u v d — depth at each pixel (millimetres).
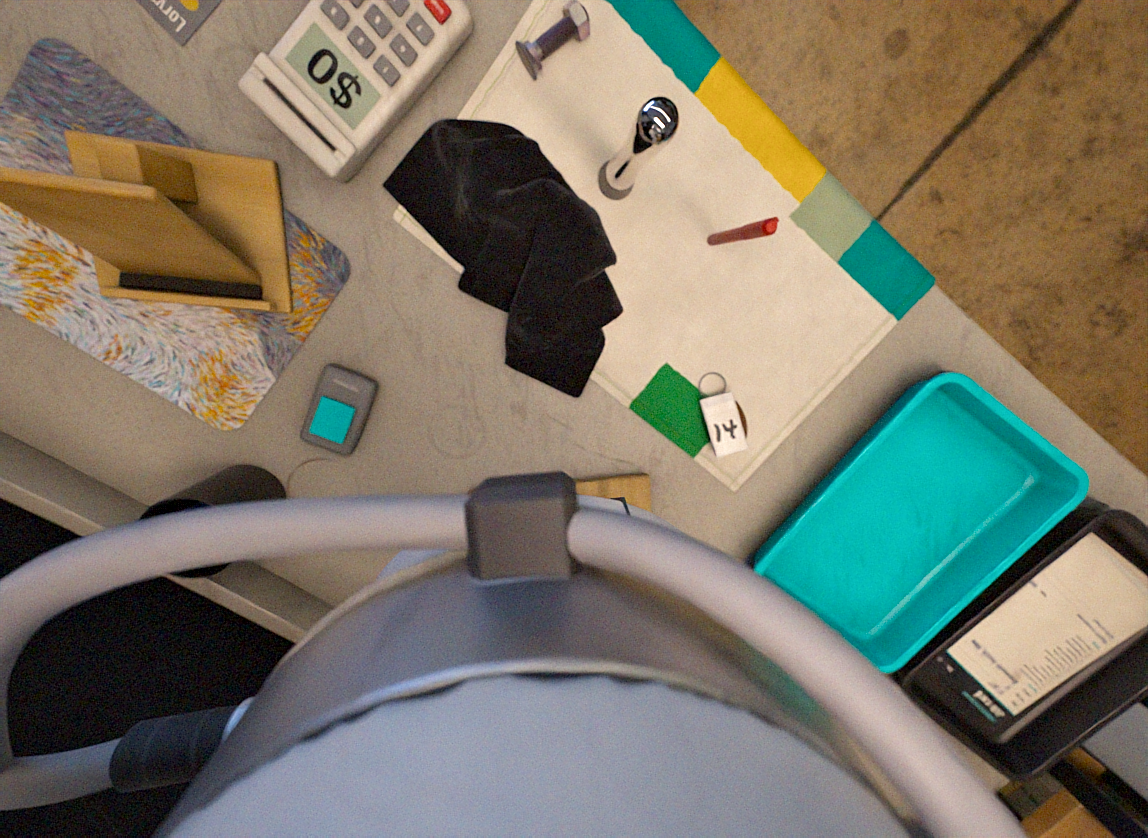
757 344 546
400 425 545
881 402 573
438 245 501
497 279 496
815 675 51
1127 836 642
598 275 489
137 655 451
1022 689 674
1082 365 1543
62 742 384
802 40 1283
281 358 518
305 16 428
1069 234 1445
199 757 89
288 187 482
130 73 456
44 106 458
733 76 483
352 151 447
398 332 520
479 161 454
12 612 64
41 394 516
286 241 492
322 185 483
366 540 60
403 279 508
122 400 521
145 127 464
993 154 1380
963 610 629
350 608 65
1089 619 653
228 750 52
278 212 478
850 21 1281
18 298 492
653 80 478
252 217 478
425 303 515
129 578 62
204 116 466
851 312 544
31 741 375
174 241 419
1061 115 1369
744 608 52
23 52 450
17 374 510
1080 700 670
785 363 554
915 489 600
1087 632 657
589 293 490
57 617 440
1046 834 690
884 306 545
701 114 488
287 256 492
